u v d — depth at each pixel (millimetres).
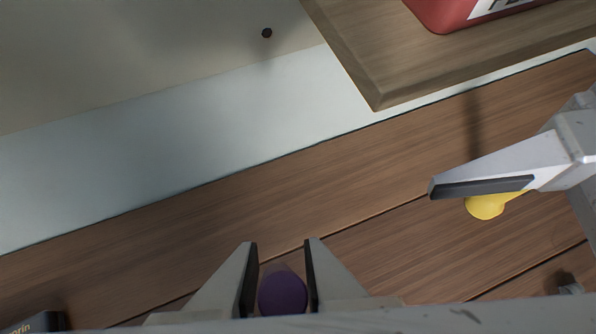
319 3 179
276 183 453
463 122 509
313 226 422
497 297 380
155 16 198
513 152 97
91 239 412
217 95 310
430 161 473
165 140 338
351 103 430
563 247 410
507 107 525
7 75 193
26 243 407
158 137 329
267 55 266
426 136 495
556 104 529
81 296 378
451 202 440
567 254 406
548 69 569
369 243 411
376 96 152
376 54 159
